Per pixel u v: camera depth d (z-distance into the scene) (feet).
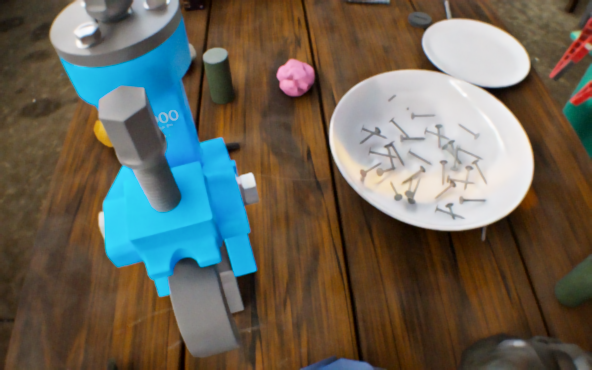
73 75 0.609
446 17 2.198
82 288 1.351
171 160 0.831
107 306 1.315
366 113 1.676
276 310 1.303
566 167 1.589
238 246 1.091
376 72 1.926
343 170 1.410
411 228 1.453
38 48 6.614
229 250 1.087
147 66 0.605
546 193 1.519
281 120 1.763
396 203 1.468
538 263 1.356
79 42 0.566
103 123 0.530
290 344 1.240
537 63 6.017
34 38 6.808
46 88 5.972
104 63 0.571
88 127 1.782
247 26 2.170
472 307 1.281
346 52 2.016
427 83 1.700
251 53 2.032
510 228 1.463
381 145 1.632
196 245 0.746
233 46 2.071
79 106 1.864
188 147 0.817
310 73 1.801
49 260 1.413
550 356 0.989
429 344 1.221
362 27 2.139
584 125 3.489
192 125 0.825
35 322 1.281
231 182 0.802
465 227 1.274
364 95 1.665
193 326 0.781
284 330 1.265
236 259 1.088
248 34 2.127
